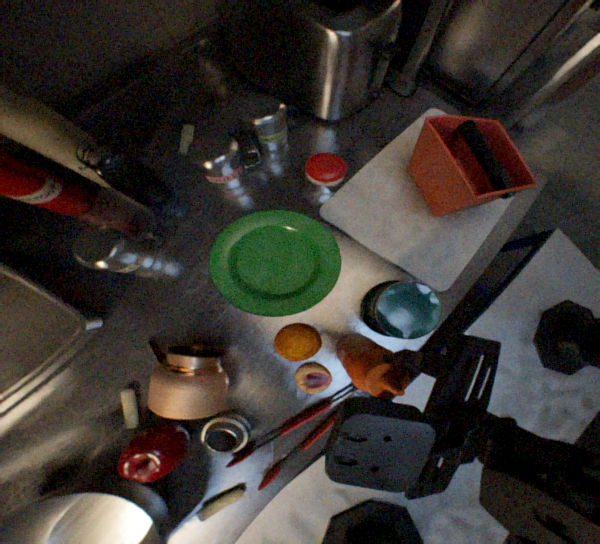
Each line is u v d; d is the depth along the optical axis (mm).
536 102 600
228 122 453
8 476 346
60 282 381
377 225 455
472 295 1401
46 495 302
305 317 435
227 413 390
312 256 428
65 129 293
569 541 104
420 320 391
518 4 369
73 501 348
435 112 506
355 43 311
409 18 455
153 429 330
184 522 368
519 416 557
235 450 366
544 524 111
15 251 377
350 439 121
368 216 455
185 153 427
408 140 486
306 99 426
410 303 392
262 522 454
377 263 462
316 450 410
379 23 313
